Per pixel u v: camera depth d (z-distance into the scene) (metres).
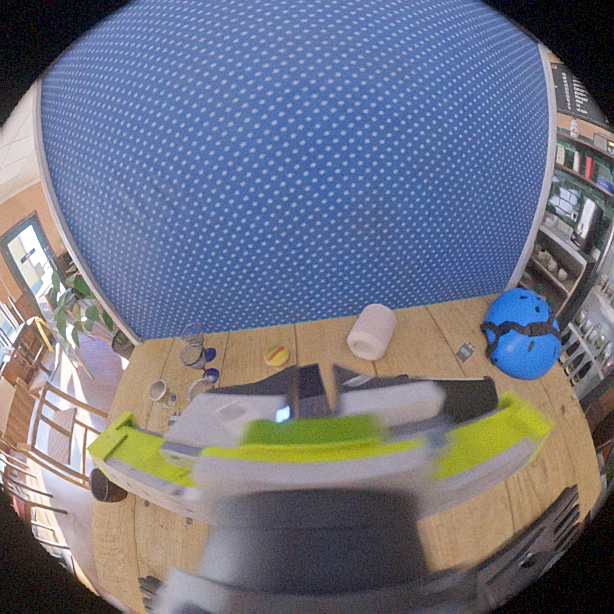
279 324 0.504
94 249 0.293
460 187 0.288
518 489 0.135
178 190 0.266
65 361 1.393
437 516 0.168
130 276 0.359
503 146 0.206
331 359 0.422
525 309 0.287
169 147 0.213
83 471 0.456
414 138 0.235
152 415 0.338
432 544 0.131
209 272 0.385
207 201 0.290
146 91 0.128
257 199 0.301
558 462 0.115
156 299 0.413
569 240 0.588
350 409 0.064
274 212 0.319
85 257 0.297
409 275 0.432
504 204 0.299
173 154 0.223
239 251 0.362
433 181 0.286
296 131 0.231
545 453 0.151
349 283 0.436
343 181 0.291
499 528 0.097
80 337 1.703
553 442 0.155
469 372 0.345
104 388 1.174
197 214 0.302
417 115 0.205
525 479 0.141
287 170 0.273
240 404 0.069
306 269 0.403
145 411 0.344
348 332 0.470
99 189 0.215
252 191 0.290
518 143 0.187
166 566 0.096
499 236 0.360
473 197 0.299
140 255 0.332
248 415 0.063
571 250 0.534
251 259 0.376
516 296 0.322
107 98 0.101
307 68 0.158
